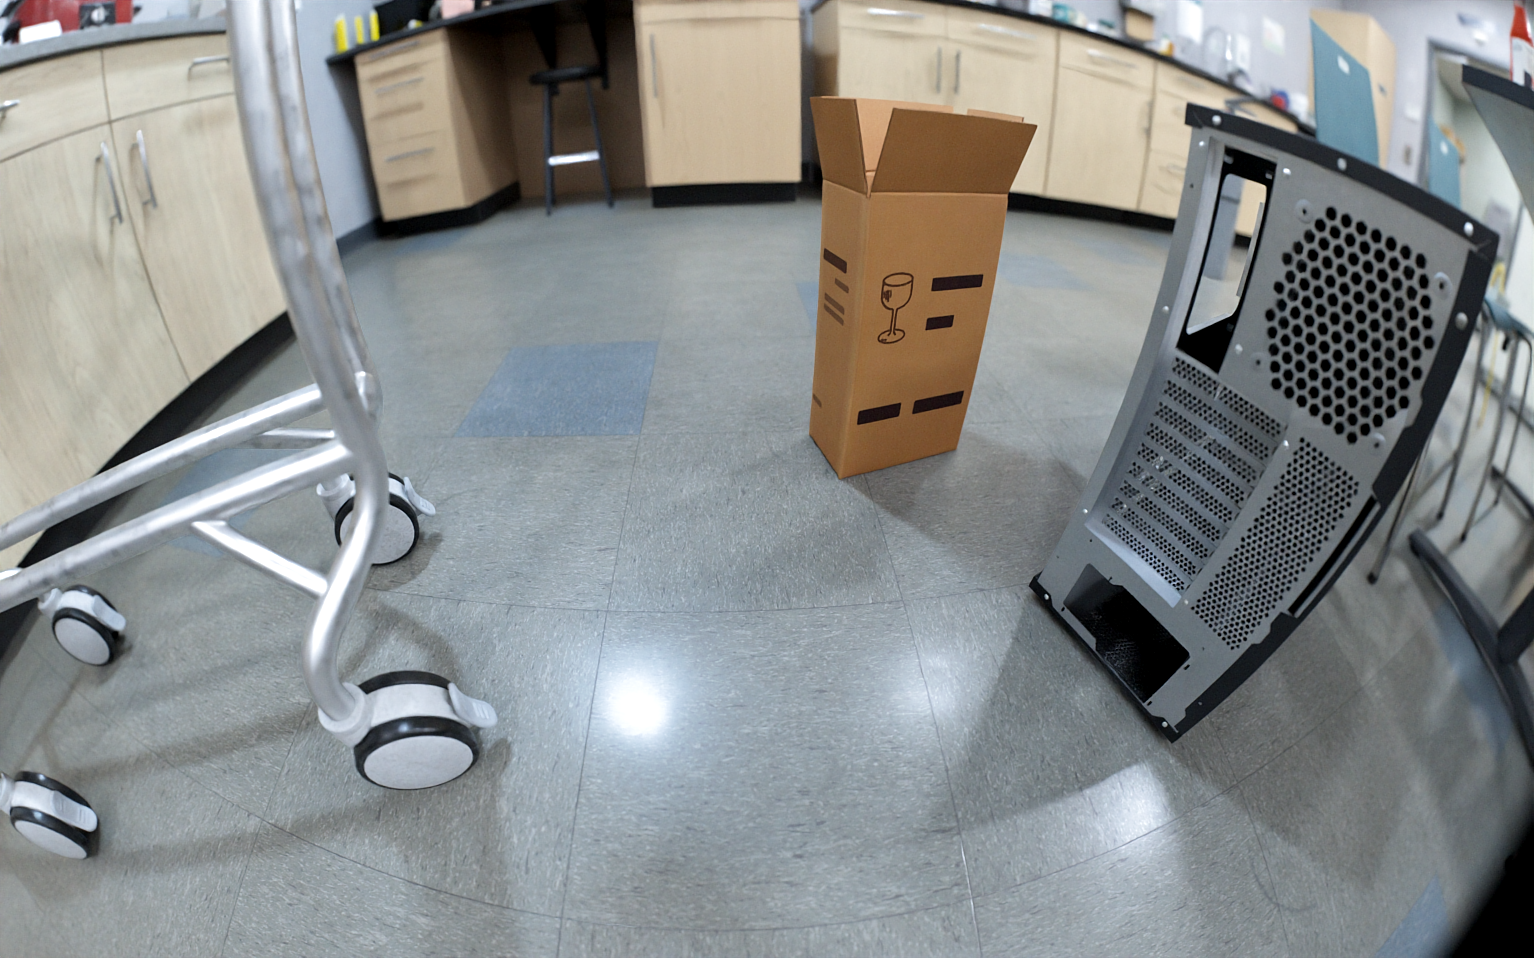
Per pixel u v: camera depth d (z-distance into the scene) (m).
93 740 0.239
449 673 0.436
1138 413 0.333
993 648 0.433
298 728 0.354
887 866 0.278
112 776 0.219
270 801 0.281
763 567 0.550
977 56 1.657
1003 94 1.730
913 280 0.532
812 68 2.227
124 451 0.637
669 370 0.921
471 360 0.996
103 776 0.211
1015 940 0.200
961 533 0.566
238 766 0.299
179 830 0.213
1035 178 1.911
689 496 0.651
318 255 0.324
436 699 0.330
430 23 1.541
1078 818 0.270
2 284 0.297
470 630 0.481
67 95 0.342
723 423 0.780
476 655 0.456
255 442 0.360
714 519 0.615
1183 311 0.283
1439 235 0.074
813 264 1.381
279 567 0.270
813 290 1.218
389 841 0.282
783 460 0.702
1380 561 0.305
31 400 0.377
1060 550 0.426
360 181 1.983
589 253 1.564
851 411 0.605
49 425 0.416
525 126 2.378
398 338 1.121
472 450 0.745
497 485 0.677
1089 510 0.388
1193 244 0.256
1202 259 0.263
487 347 1.042
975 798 0.312
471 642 0.469
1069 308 1.121
